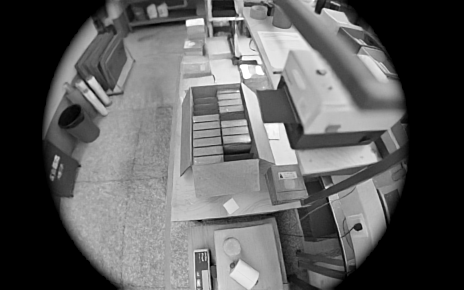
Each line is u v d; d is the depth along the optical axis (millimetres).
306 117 326
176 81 2429
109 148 1832
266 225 781
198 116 908
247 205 833
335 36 162
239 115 951
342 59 142
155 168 1715
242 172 745
